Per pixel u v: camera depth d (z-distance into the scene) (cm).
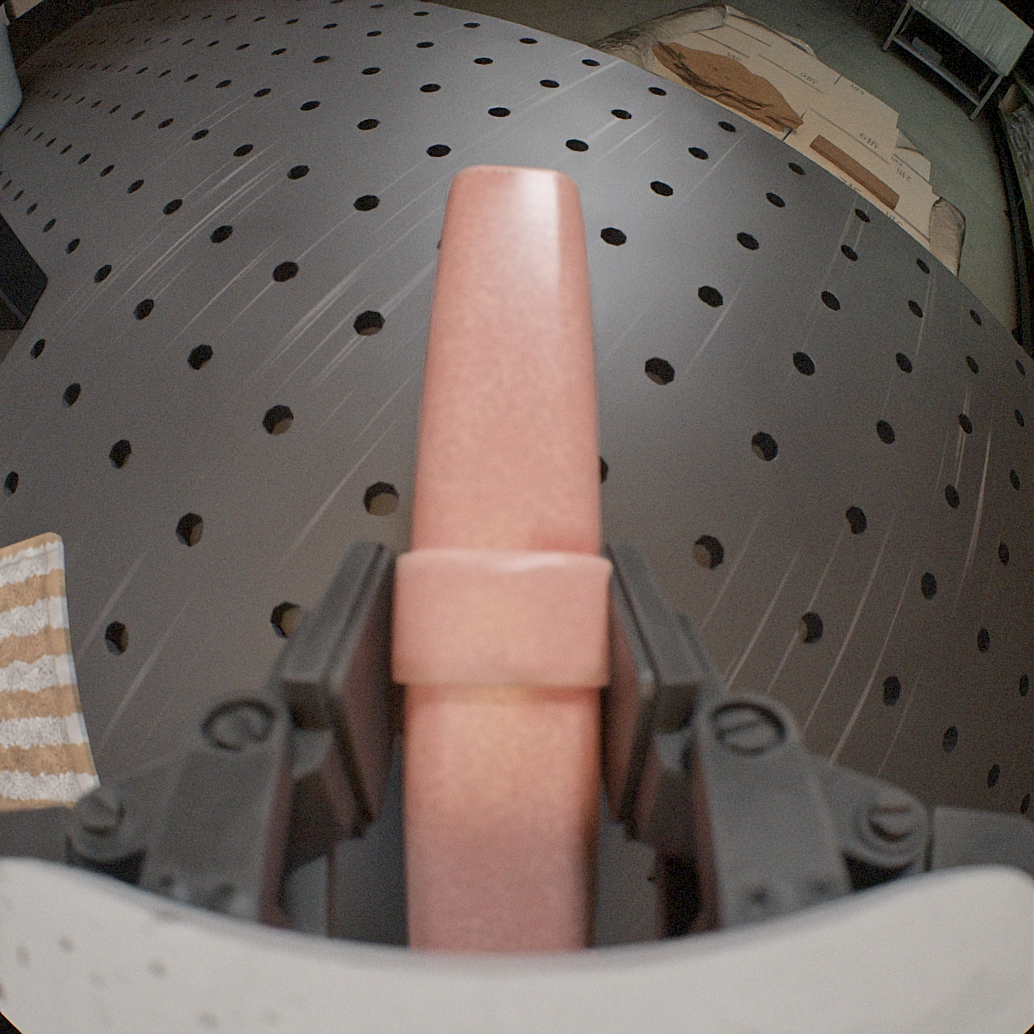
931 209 86.3
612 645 7.9
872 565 19.7
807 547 19.6
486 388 9.0
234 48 27.7
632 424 20.3
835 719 17.7
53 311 19.6
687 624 8.4
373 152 23.7
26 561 15.8
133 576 16.8
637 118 26.5
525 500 8.5
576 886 7.0
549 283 9.8
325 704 6.0
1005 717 18.2
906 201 84.9
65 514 17.0
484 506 8.5
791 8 244.9
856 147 73.9
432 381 9.3
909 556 20.0
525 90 26.5
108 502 17.4
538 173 10.8
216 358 19.5
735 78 66.5
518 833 7.1
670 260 23.0
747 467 20.3
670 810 5.8
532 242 10.1
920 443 21.8
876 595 19.3
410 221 22.3
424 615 7.8
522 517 8.5
